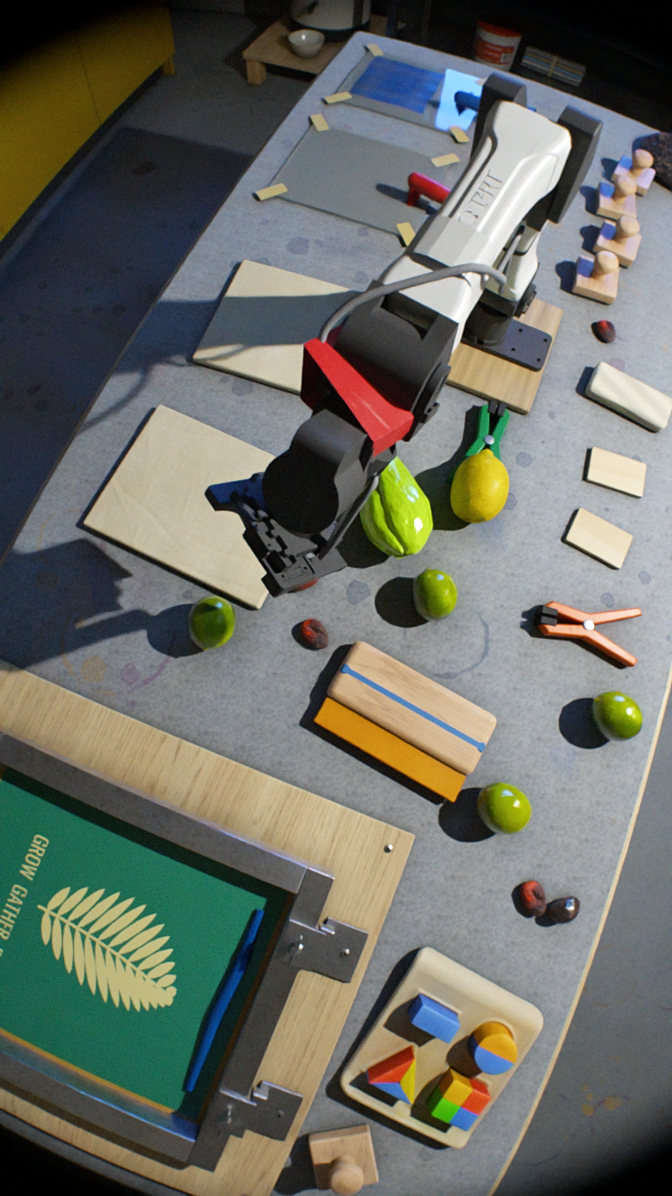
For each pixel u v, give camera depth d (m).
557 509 0.760
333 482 0.350
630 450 0.788
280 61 2.003
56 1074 0.534
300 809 0.642
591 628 0.699
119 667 0.681
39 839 0.614
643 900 1.463
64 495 0.730
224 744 0.666
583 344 0.829
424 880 0.641
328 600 0.714
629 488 0.765
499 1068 0.557
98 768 0.641
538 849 0.654
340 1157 0.538
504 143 0.353
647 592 0.738
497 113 0.354
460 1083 0.555
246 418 0.769
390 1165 0.559
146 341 0.792
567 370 0.815
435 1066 0.580
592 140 0.349
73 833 0.618
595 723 0.663
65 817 0.621
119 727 0.653
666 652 0.720
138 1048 0.566
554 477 0.771
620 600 0.733
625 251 0.853
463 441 0.777
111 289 1.844
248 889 0.614
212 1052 0.569
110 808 0.598
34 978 0.577
